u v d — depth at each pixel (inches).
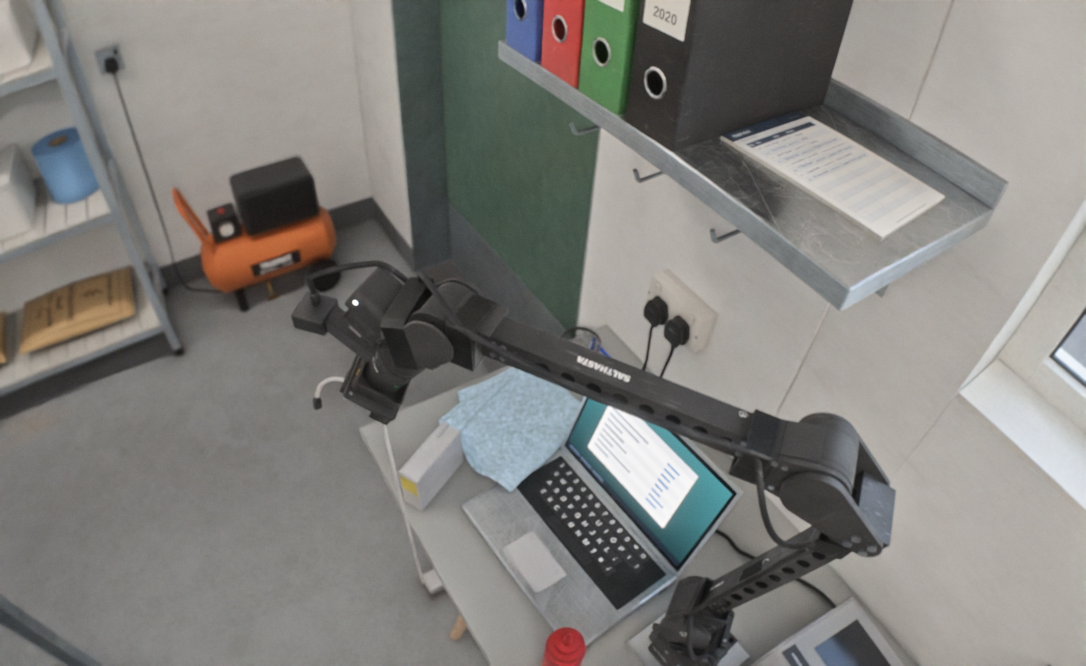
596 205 53.37
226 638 64.43
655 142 26.21
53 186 72.69
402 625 66.97
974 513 30.33
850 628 33.23
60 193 73.49
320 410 87.14
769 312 40.13
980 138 23.94
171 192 85.22
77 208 74.00
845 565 41.07
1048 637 27.48
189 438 82.84
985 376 30.07
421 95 86.54
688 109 24.54
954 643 33.74
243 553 71.80
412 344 26.07
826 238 21.98
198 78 84.63
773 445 21.82
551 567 41.66
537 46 31.26
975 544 30.74
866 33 26.82
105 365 91.30
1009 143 22.84
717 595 28.95
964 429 29.60
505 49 33.64
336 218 113.60
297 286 104.60
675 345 46.24
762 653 37.95
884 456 35.20
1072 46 18.99
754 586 28.71
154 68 80.12
